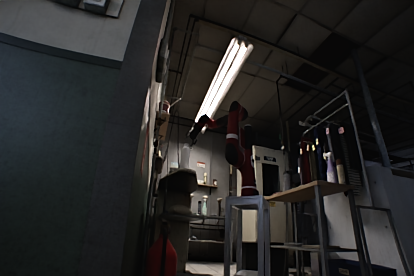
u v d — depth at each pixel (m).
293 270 3.137
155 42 0.805
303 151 2.599
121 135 0.647
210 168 4.712
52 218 0.516
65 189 0.549
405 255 1.639
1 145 0.533
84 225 0.536
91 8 0.752
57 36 0.691
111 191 0.585
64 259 0.495
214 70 3.395
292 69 3.159
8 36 0.636
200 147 4.807
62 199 0.539
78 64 0.682
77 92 0.650
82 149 0.599
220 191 4.608
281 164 3.970
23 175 0.526
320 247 1.431
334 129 2.147
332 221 2.385
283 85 3.567
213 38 2.808
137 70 0.740
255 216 3.508
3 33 0.634
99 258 0.518
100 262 0.516
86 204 0.555
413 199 1.971
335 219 2.345
